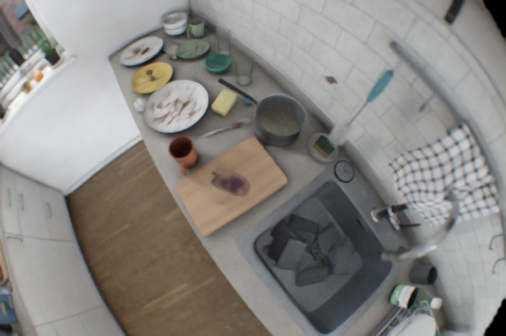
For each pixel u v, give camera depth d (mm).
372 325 435
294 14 471
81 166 1422
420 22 200
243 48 822
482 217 221
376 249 581
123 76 828
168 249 1376
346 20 353
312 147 665
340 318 483
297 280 679
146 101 757
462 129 209
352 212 624
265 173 620
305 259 649
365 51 370
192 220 587
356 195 604
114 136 1464
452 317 322
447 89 231
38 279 658
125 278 1276
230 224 582
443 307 389
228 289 1272
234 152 646
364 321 446
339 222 733
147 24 903
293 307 484
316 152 658
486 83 129
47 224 1027
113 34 815
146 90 770
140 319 1155
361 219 594
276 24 561
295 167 645
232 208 582
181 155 657
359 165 631
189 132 696
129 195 1526
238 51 861
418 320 321
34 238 816
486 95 141
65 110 952
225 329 1153
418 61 262
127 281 1268
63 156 1194
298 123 690
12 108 644
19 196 832
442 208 310
